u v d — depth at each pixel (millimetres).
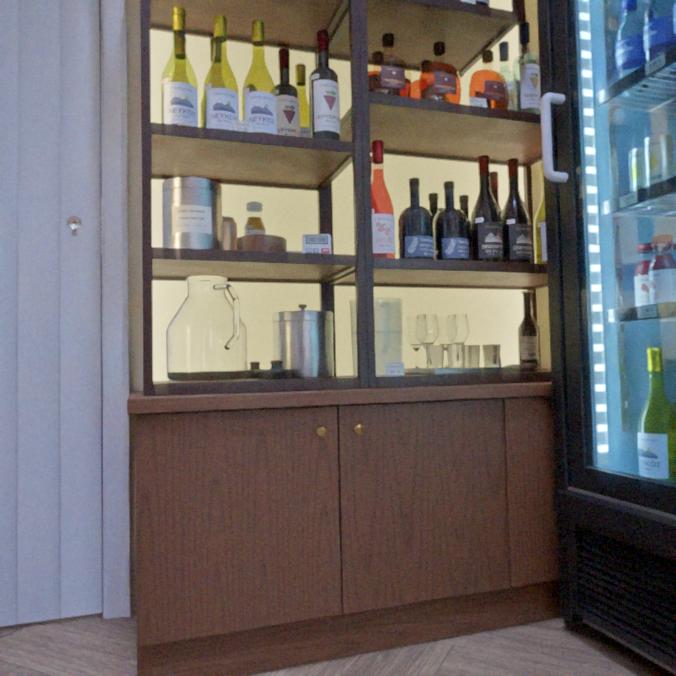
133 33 1601
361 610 1260
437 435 1335
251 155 1430
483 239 1562
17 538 1464
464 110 1499
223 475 1185
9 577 1451
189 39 1614
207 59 1626
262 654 1221
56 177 1530
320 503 1244
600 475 1253
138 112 1595
